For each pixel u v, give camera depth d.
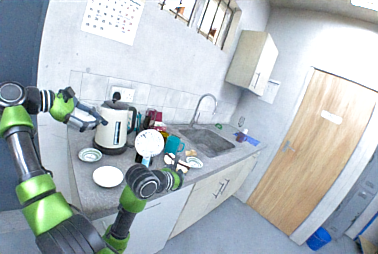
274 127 1.672
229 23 1.375
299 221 1.402
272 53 1.441
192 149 0.967
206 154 0.953
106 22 0.640
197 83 1.309
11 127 0.202
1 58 0.479
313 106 1.361
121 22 0.688
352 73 1.039
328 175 1.233
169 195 0.668
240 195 1.975
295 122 1.506
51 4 0.439
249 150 1.315
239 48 1.418
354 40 0.973
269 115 1.714
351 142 1.081
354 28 0.947
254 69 1.322
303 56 1.388
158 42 0.892
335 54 1.140
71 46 0.588
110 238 0.339
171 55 1.003
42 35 0.477
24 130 0.223
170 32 0.911
